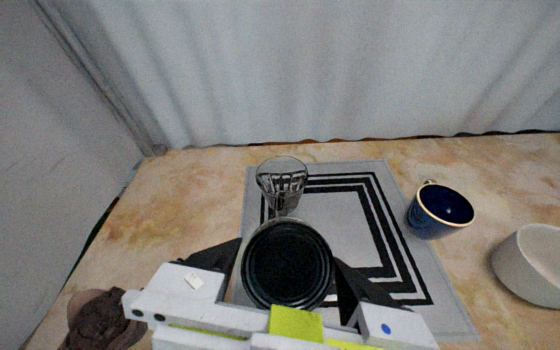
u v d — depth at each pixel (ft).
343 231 1.359
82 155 1.406
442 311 1.041
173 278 0.414
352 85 1.609
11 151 1.060
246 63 1.476
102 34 1.334
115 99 1.543
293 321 0.348
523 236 1.112
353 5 1.230
